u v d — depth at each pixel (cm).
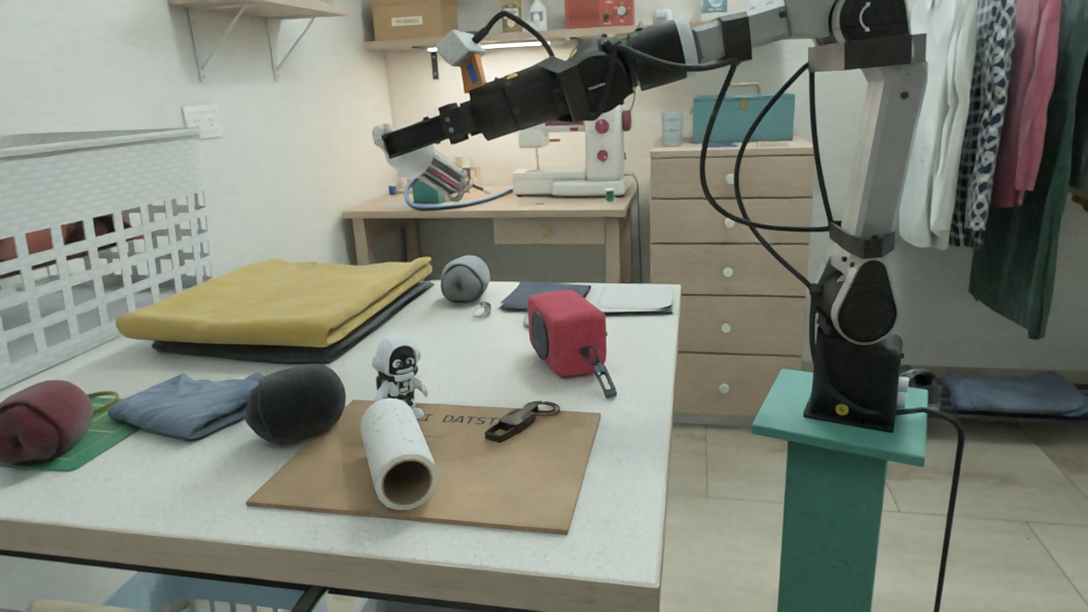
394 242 262.8
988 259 213.3
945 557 76.6
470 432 61.9
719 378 216.0
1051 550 161.3
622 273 251.2
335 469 56.8
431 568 45.8
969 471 194.0
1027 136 172.0
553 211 204.7
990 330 237.8
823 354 74.3
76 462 60.2
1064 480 187.8
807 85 226.9
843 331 70.2
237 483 56.2
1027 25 172.3
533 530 48.4
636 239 253.5
